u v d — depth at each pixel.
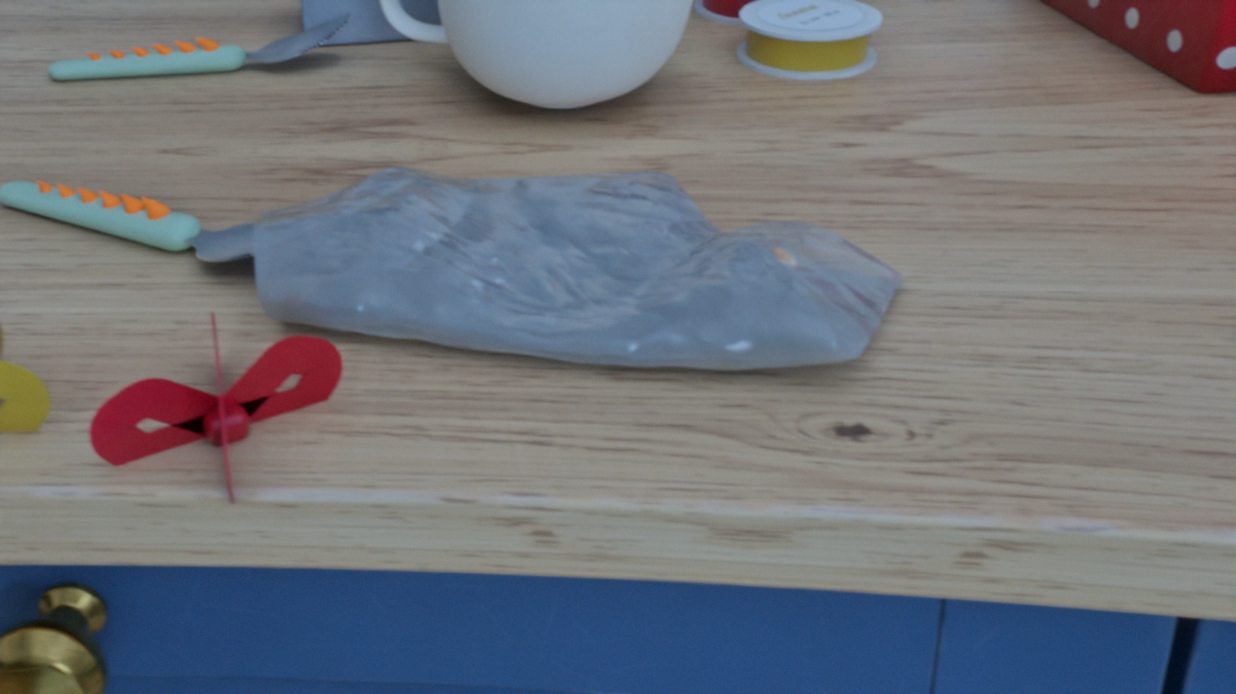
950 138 0.506
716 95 0.559
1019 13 0.630
